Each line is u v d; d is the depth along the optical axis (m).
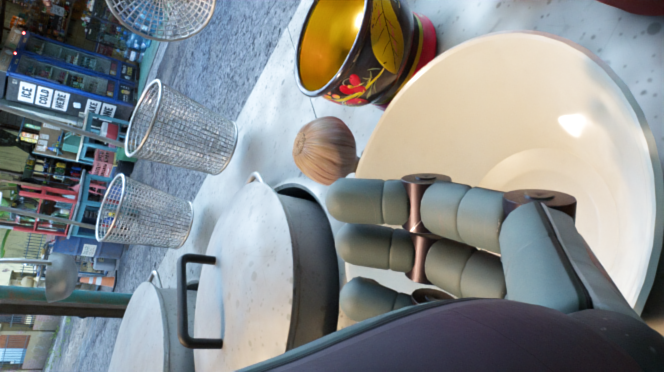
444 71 0.227
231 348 0.392
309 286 0.373
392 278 0.251
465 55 0.214
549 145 0.226
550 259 0.065
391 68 0.312
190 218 0.714
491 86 0.220
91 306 1.836
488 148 0.248
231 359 0.390
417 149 0.258
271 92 0.593
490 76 0.215
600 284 0.060
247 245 0.411
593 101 0.170
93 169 7.588
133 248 6.018
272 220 0.400
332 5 0.364
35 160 11.051
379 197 0.124
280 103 0.560
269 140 0.566
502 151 0.246
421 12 0.360
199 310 0.479
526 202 0.095
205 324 0.451
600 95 0.162
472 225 0.106
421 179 0.124
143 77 8.683
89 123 7.951
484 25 0.300
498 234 0.101
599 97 0.164
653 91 0.204
